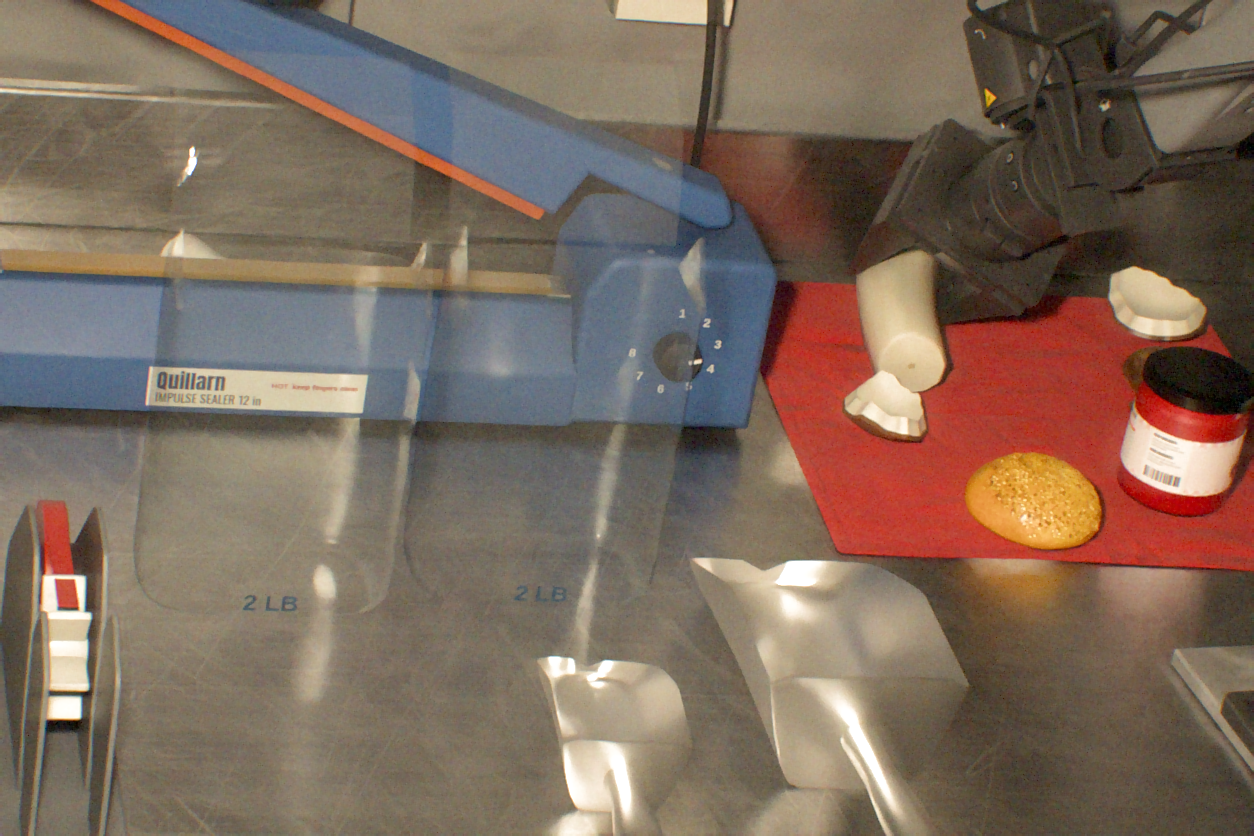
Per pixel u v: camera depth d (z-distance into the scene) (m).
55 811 1.679
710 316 2.051
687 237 2.056
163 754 1.745
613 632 1.902
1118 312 2.295
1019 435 2.157
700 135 2.147
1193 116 1.946
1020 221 2.092
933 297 2.219
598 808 1.760
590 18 2.234
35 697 1.621
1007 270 2.159
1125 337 2.293
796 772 1.800
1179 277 2.375
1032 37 2.022
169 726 1.766
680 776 1.757
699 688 1.869
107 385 1.995
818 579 1.962
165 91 2.170
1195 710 1.927
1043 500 2.031
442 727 1.802
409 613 1.887
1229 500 2.130
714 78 2.272
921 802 1.731
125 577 1.873
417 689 1.827
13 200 2.178
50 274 1.989
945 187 2.154
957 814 1.808
